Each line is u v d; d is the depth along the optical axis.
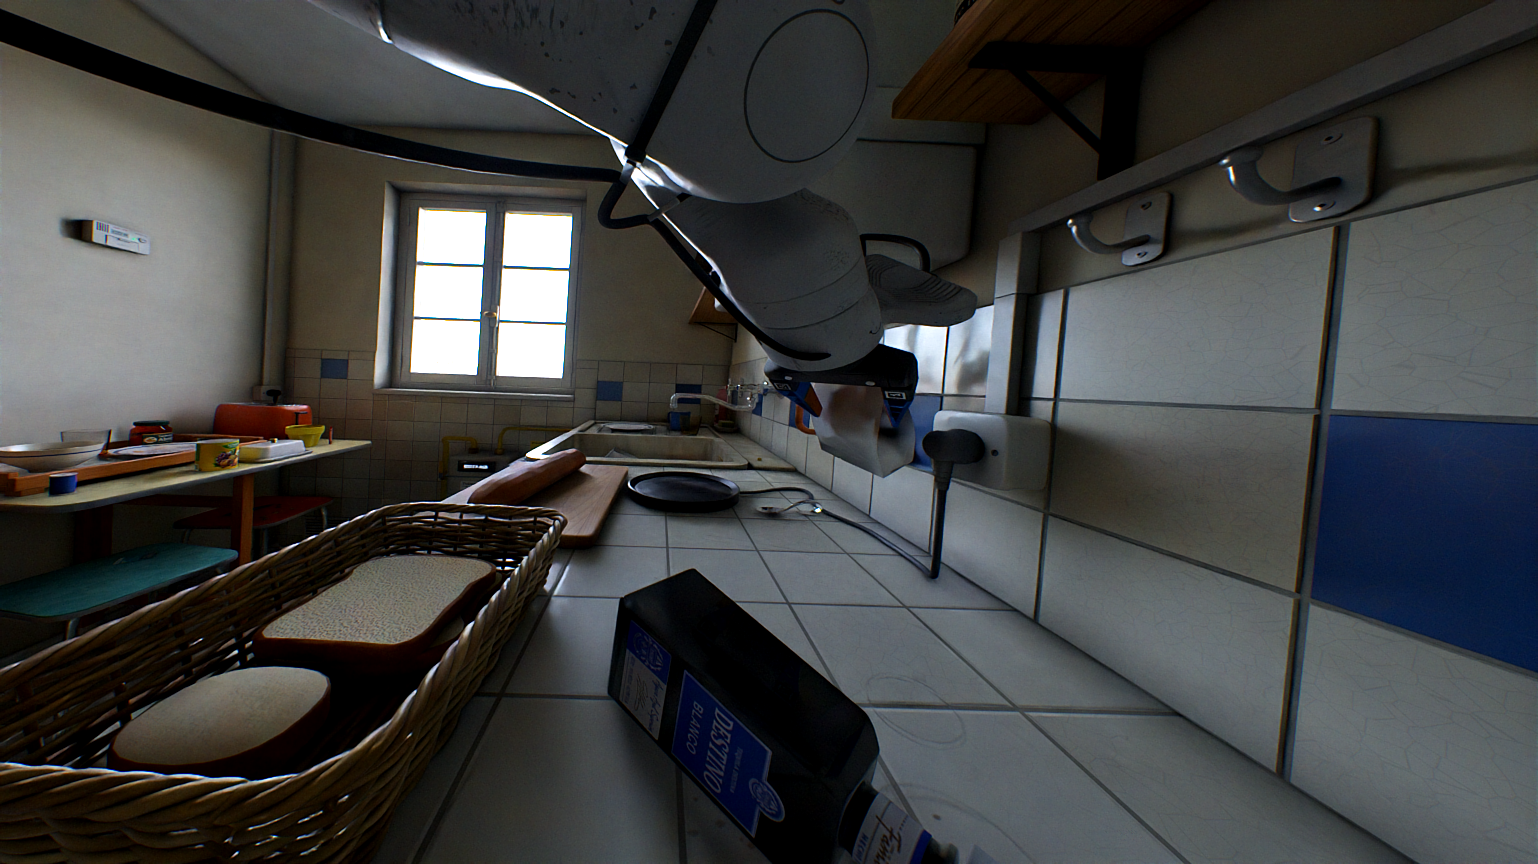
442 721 0.177
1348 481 0.170
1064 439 0.289
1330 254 0.178
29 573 1.026
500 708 0.207
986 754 0.191
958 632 0.287
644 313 1.704
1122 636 0.246
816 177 0.125
